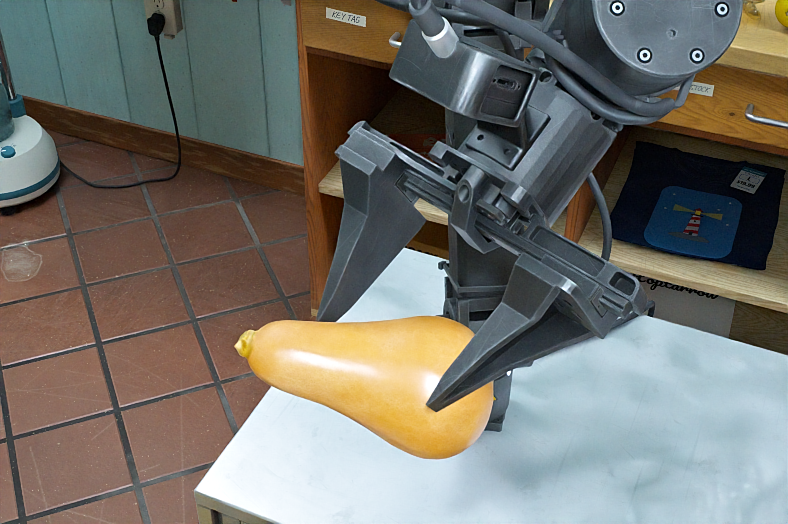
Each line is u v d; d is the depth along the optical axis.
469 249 0.784
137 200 2.623
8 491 1.912
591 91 0.469
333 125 1.968
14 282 2.371
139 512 1.879
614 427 0.895
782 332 2.110
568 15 0.447
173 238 2.504
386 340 0.485
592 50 0.430
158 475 1.945
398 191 0.514
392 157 0.498
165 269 2.413
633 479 0.851
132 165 2.746
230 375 2.150
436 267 1.061
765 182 1.970
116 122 2.750
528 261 0.440
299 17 1.745
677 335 0.986
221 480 0.846
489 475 0.853
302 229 2.538
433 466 0.860
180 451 1.990
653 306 1.032
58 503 1.893
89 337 2.233
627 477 0.853
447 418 0.475
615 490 0.842
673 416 0.906
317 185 1.970
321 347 0.481
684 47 0.416
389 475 0.852
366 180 0.495
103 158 2.769
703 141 2.104
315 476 0.850
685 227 1.860
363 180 0.496
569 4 0.448
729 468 0.862
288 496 0.834
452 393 0.468
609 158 1.942
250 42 2.439
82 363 2.171
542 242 0.474
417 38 0.418
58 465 1.961
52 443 2.002
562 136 0.470
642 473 0.856
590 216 1.902
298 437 0.882
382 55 1.701
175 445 2.002
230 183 2.687
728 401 0.920
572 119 0.471
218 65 2.517
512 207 0.479
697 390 0.930
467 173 0.471
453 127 0.764
